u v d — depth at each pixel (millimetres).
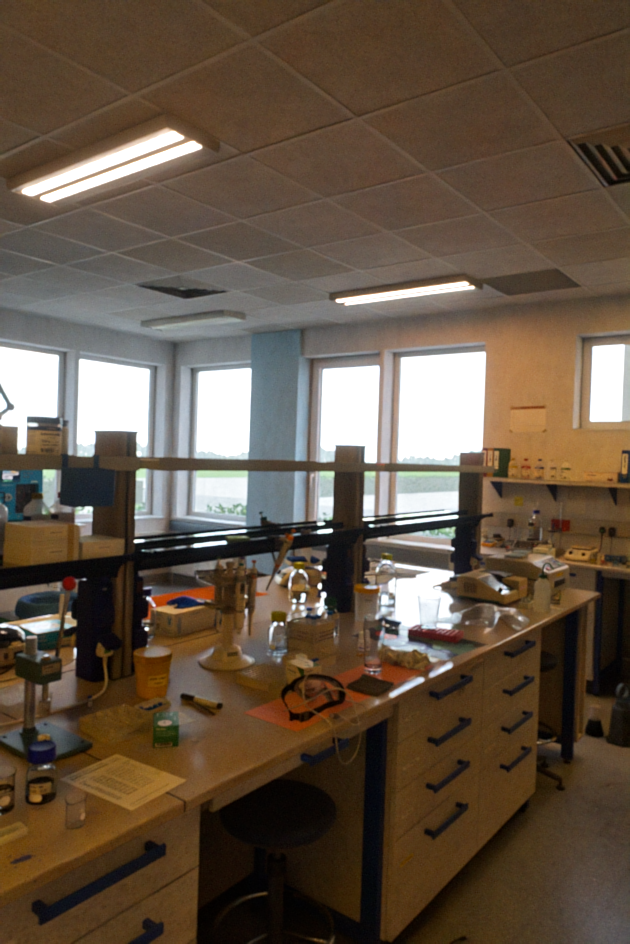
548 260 4435
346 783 2169
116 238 4281
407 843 2128
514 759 2836
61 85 2500
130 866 1225
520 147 2869
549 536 5089
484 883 2561
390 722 2073
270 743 1604
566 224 3769
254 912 2356
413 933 2277
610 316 5286
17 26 2157
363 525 3044
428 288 5098
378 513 6546
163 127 2695
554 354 5544
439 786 2201
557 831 2941
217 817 2206
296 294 5604
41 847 1156
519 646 2835
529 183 3235
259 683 1975
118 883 1255
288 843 1771
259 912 2356
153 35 2180
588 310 5386
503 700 2717
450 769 2354
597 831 2952
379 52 2233
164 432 8247
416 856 2178
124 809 1287
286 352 7200
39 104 2644
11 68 2399
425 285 5025
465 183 3259
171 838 1354
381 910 2087
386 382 6564
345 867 2169
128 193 3518
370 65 2308
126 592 2033
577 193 3327
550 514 5554
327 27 2112
